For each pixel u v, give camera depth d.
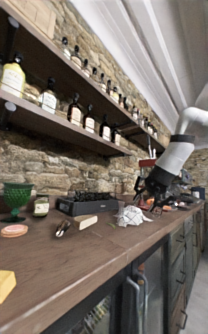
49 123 0.595
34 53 0.594
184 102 2.164
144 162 1.078
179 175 1.590
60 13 0.911
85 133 0.702
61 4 0.924
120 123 1.192
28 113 0.519
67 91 0.826
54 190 0.826
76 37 1.016
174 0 1.018
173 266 0.764
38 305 0.175
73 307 0.227
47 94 0.632
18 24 0.478
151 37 1.262
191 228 1.345
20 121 0.600
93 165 1.109
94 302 0.264
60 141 0.850
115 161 1.334
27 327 0.163
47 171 0.797
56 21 0.884
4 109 0.475
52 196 0.756
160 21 1.153
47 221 0.529
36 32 0.524
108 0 1.030
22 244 0.331
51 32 0.598
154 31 1.212
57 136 0.762
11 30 0.485
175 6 1.051
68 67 0.652
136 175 1.659
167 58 1.459
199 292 1.298
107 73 1.283
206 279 1.502
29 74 0.750
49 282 0.216
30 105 0.496
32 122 0.600
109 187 1.229
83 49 1.073
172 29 1.203
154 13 1.104
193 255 1.332
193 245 1.323
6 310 0.165
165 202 0.406
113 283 0.313
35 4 0.555
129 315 0.365
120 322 0.333
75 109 0.740
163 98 2.087
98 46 1.215
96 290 0.270
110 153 1.066
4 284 0.184
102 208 0.791
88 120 0.837
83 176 1.012
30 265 0.254
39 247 0.323
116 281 0.322
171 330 0.698
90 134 0.730
